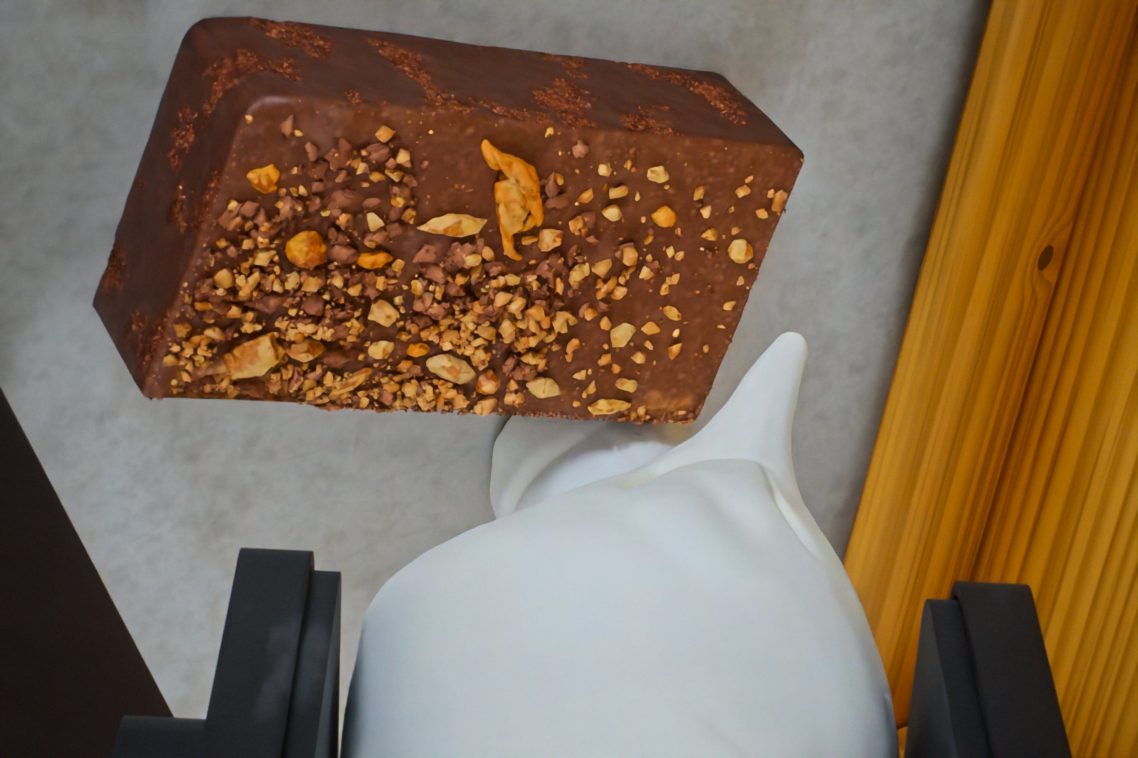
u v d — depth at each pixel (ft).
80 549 1.541
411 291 1.651
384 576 1.894
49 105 1.599
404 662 0.660
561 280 1.693
